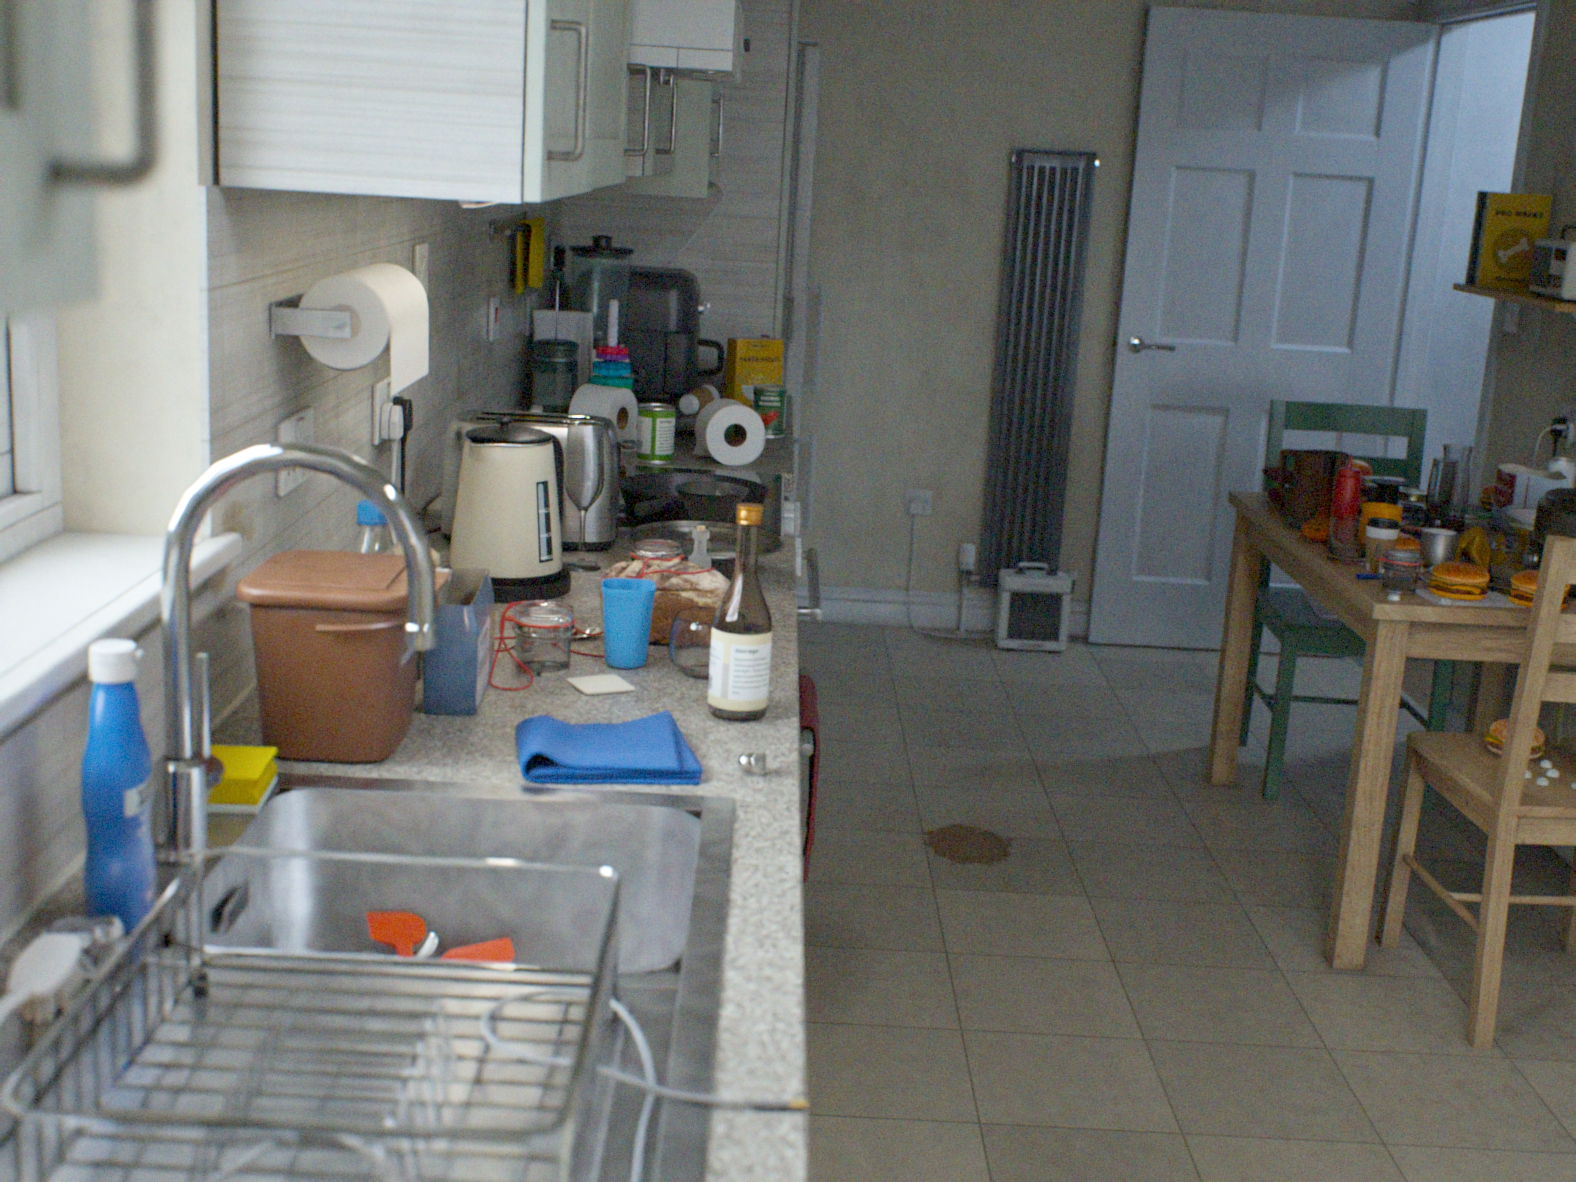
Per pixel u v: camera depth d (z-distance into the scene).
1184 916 3.927
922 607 6.177
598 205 4.717
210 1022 1.270
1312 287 5.838
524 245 3.884
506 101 1.848
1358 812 3.635
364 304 2.091
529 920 1.800
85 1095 1.210
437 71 1.841
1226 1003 3.528
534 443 2.525
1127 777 4.800
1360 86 5.699
